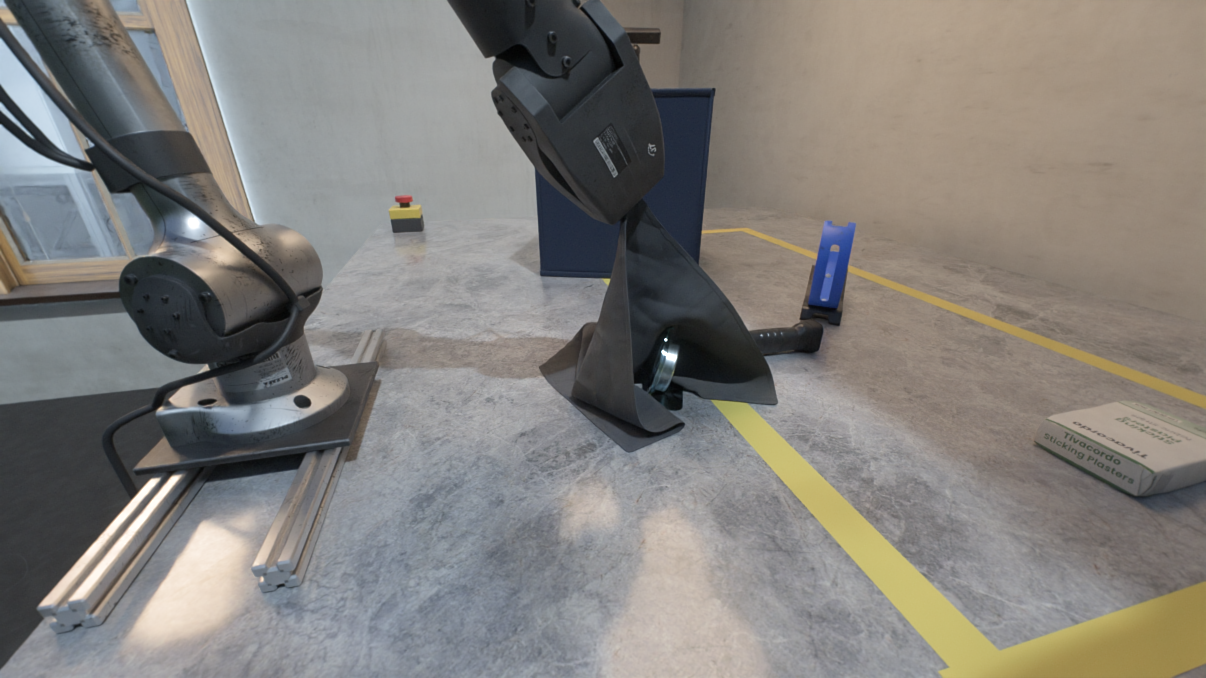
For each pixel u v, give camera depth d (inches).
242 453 13.05
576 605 10.06
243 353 12.80
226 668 8.89
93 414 76.82
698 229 29.40
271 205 77.51
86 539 53.62
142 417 76.04
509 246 39.94
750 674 8.79
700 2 74.92
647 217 15.41
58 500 59.20
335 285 30.19
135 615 9.85
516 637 9.43
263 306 13.03
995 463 14.29
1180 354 21.10
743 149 67.76
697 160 27.73
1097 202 29.95
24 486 61.50
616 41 11.75
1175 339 22.58
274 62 70.11
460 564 11.00
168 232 11.85
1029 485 13.42
